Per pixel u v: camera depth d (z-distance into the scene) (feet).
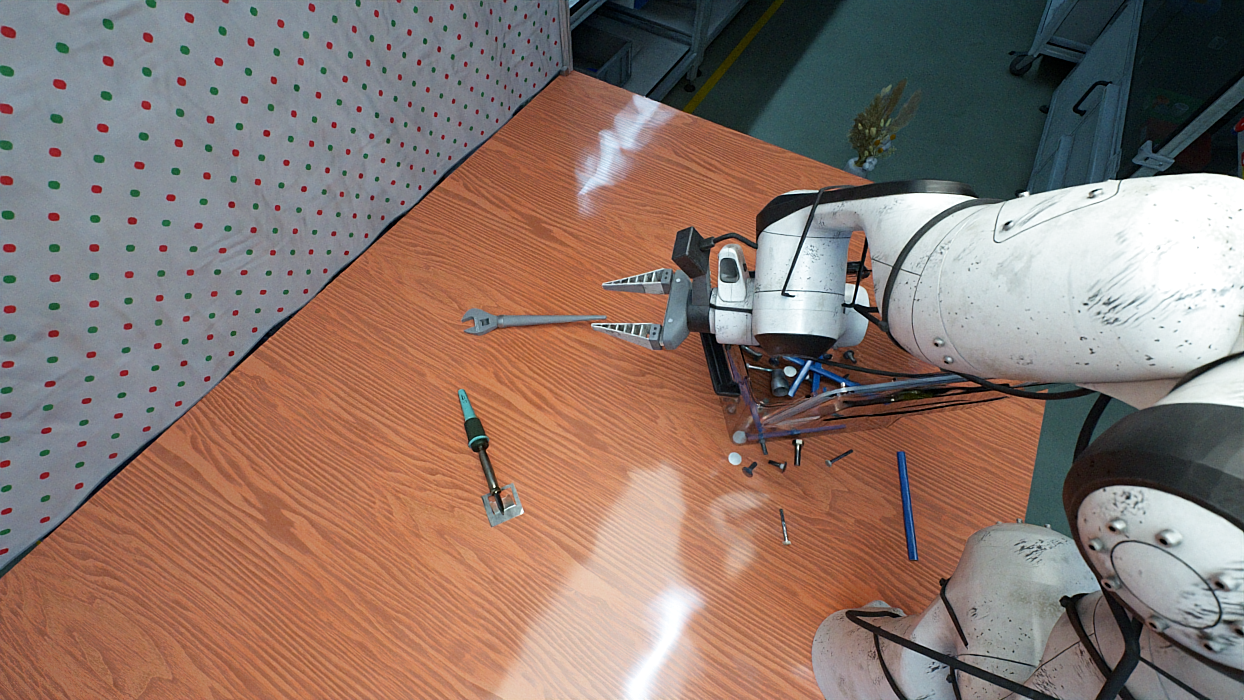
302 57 2.625
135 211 2.303
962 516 2.709
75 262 2.186
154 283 2.497
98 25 1.927
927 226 1.090
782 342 1.775
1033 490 5.515
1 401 2.189
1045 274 0.815
